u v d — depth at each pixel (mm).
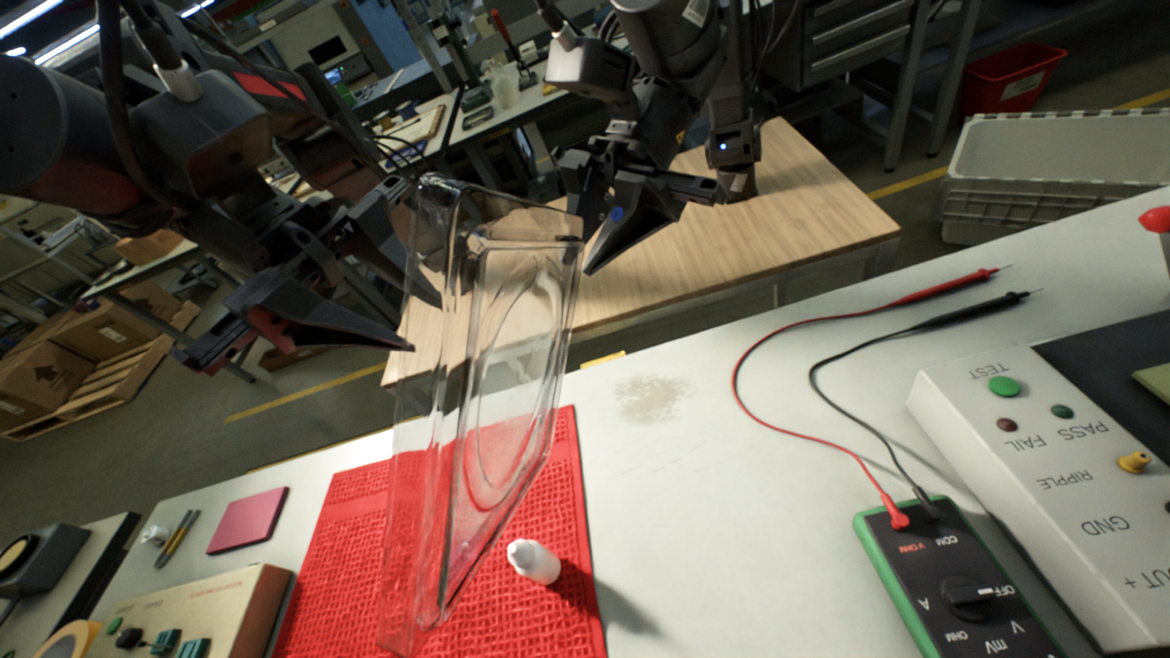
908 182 1830
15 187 182
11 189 183
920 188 1785
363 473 650
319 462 705
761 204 692
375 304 2146
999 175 1571
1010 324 460
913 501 366
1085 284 459
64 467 2854
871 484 410
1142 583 265
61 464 2897
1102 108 1719
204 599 541
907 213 1724
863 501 403
